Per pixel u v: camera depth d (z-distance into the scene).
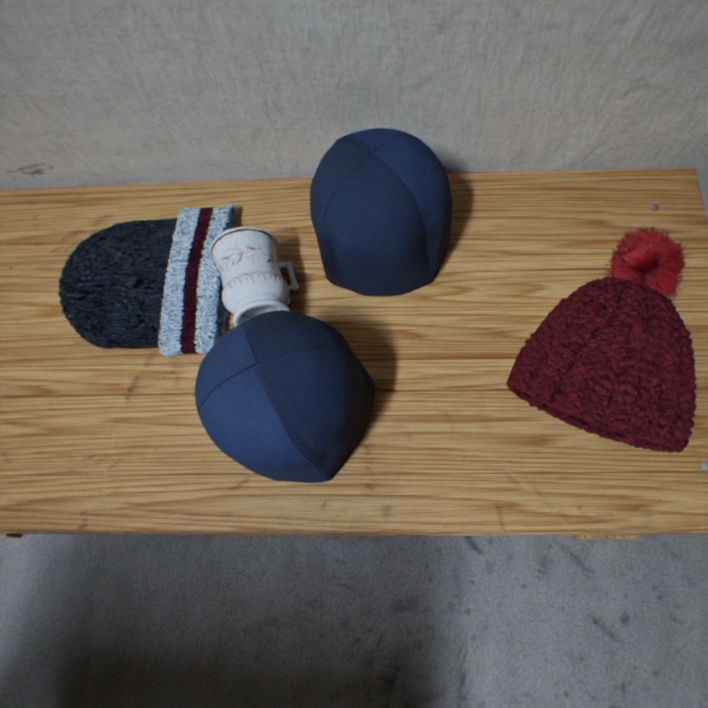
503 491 0.529
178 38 0.510
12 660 0.667
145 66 0.539
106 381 0.590
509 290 0.608
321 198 0.517
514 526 0.516
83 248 0.637
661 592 0.684
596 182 0.656
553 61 0.535
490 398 0.563
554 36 0.509
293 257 0.636
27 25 0.493
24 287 0.639
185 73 0.547
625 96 0.575
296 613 0.683
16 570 0.706
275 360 0.428
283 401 0.423
